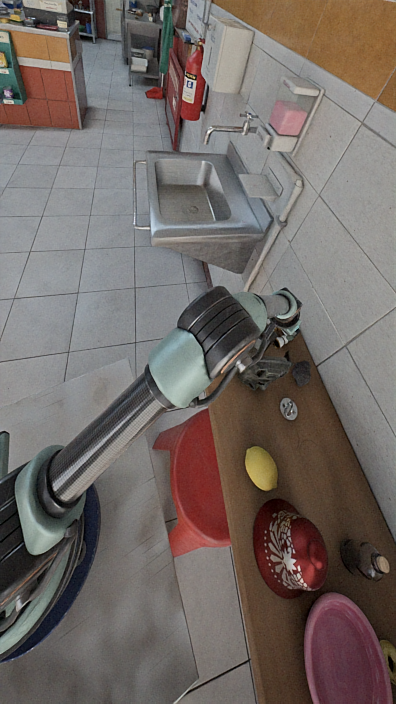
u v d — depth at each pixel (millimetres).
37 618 287
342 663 390
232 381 646
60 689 334
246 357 239
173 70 2641
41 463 240
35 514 211
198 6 1903
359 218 575
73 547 329
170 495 1026
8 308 1420
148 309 1555
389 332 509
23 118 2705
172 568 416
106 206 2115
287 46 835
